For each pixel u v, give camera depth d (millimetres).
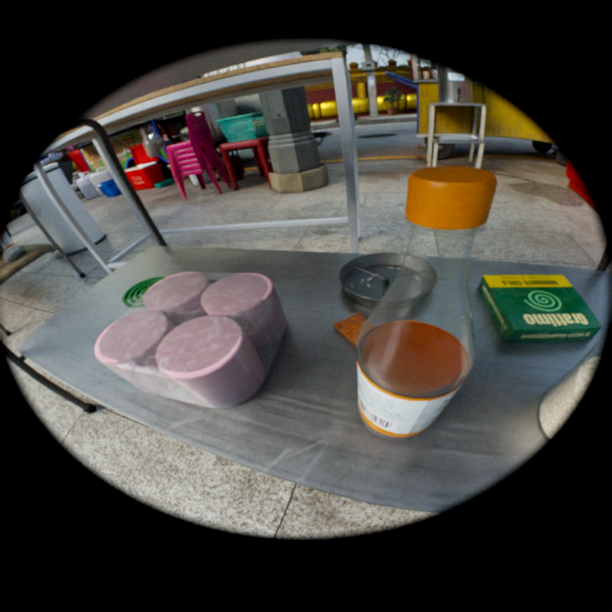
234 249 660
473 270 455
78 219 1576
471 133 2023
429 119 2021
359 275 487
